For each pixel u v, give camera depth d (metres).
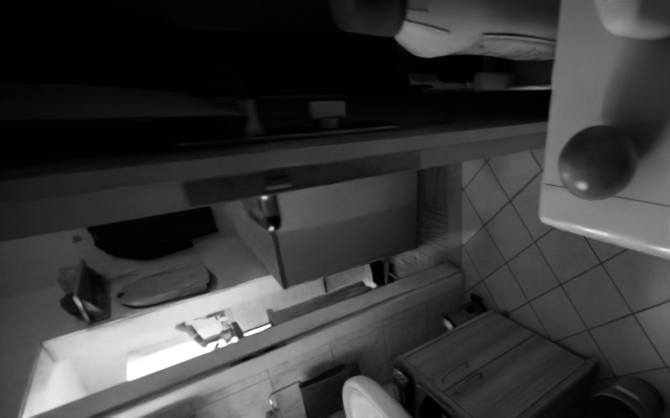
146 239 3.431
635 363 1.263
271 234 1.554
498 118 0.545
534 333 1.493
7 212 0.233
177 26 0.625
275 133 0.351
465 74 1.267
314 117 0.376
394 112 0.596
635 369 1.270
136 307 2.838
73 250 3.194
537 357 1.357
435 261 2.032
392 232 1.971
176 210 0.290
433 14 0.284
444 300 1.842
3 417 1.845
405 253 2.263
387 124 0.421
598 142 0.245
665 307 1.124
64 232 3.119
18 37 0.542
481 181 1.568
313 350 1.445
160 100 0.326
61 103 0.270
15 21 0.536
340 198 1.688
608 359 1.344
